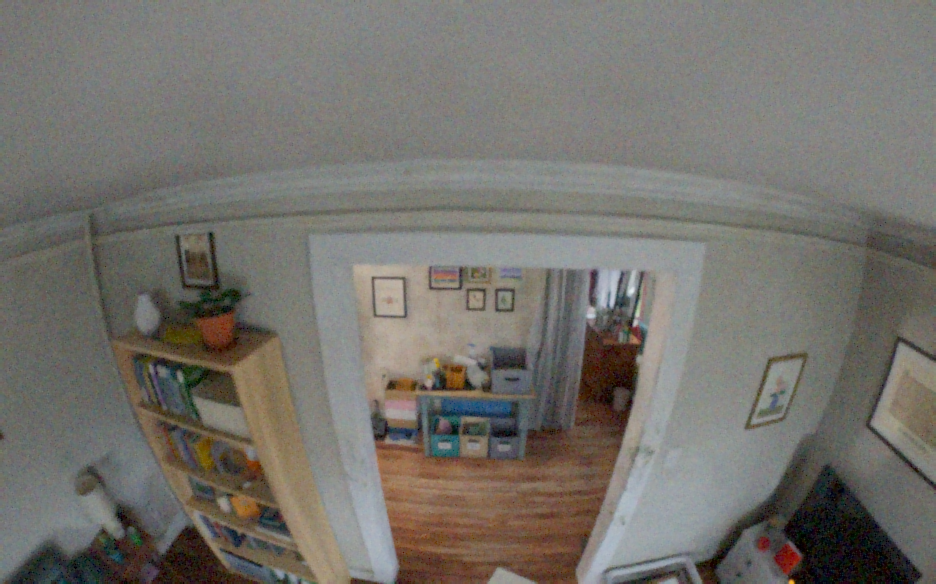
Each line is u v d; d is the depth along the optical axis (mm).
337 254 1120
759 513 1380
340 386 1247
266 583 1373
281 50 199
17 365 579
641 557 1469
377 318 3150
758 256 1027
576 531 2021
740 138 379
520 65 258
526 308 3028
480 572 1739
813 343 1087
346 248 1113
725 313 1091
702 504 1344
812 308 1050
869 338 892
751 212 992
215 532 1337
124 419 1384
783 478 1300
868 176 291
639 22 159
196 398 1031
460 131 555
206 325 979
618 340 3565
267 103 318
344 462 1349
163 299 1252
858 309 1004
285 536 1216
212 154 556
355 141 614
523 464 2797
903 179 192
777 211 970
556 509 2255
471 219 1056
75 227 1073
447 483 2581
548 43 211
